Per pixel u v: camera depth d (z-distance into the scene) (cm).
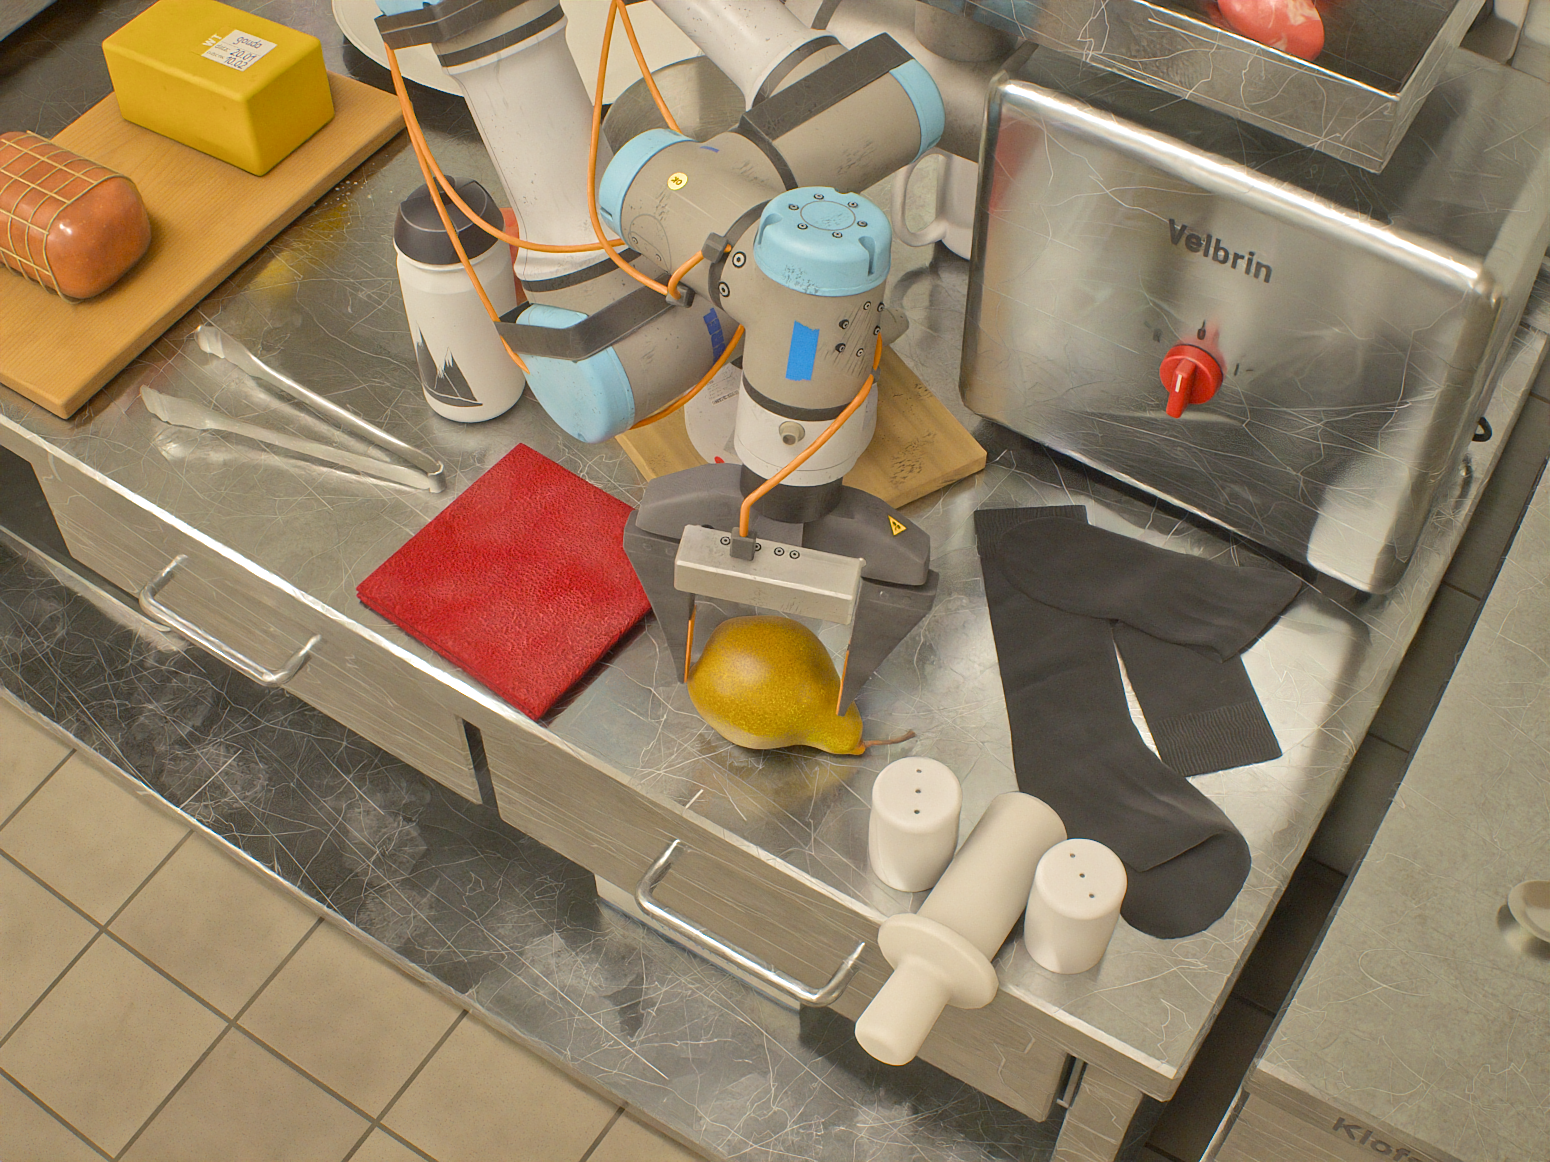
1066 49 95.7
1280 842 106.5
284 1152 182.0
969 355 120.0
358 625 117.1
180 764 187.8
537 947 174.9
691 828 109.2
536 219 102.6
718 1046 168.5
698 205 89.3
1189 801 107.6
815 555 93.3
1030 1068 111.7
